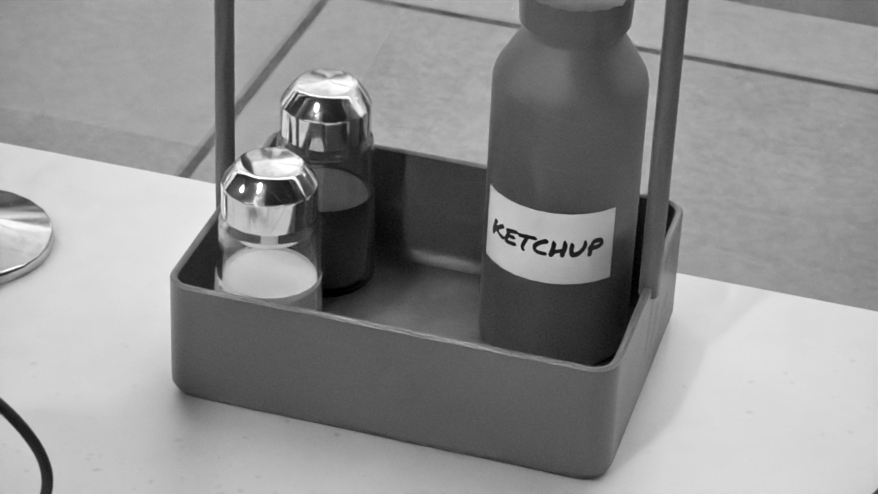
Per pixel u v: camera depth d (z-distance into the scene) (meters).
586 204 0.942
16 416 0.651
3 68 2.716
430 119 2.662
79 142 2.593
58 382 0.970
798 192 2.569
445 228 1.038
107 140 2.599
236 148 2.596
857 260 2.467
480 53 2.789
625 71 0.929
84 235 1.057
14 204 1.060
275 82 2.715
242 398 0.955
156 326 1.004
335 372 0.936
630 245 0.970
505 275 0.968
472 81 2.735
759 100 2.726
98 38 2.781
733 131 2.668
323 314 0.926
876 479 0.940
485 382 0.919
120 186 1.091
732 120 2.687
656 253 0.942
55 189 1.087
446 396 0.927
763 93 2.740
